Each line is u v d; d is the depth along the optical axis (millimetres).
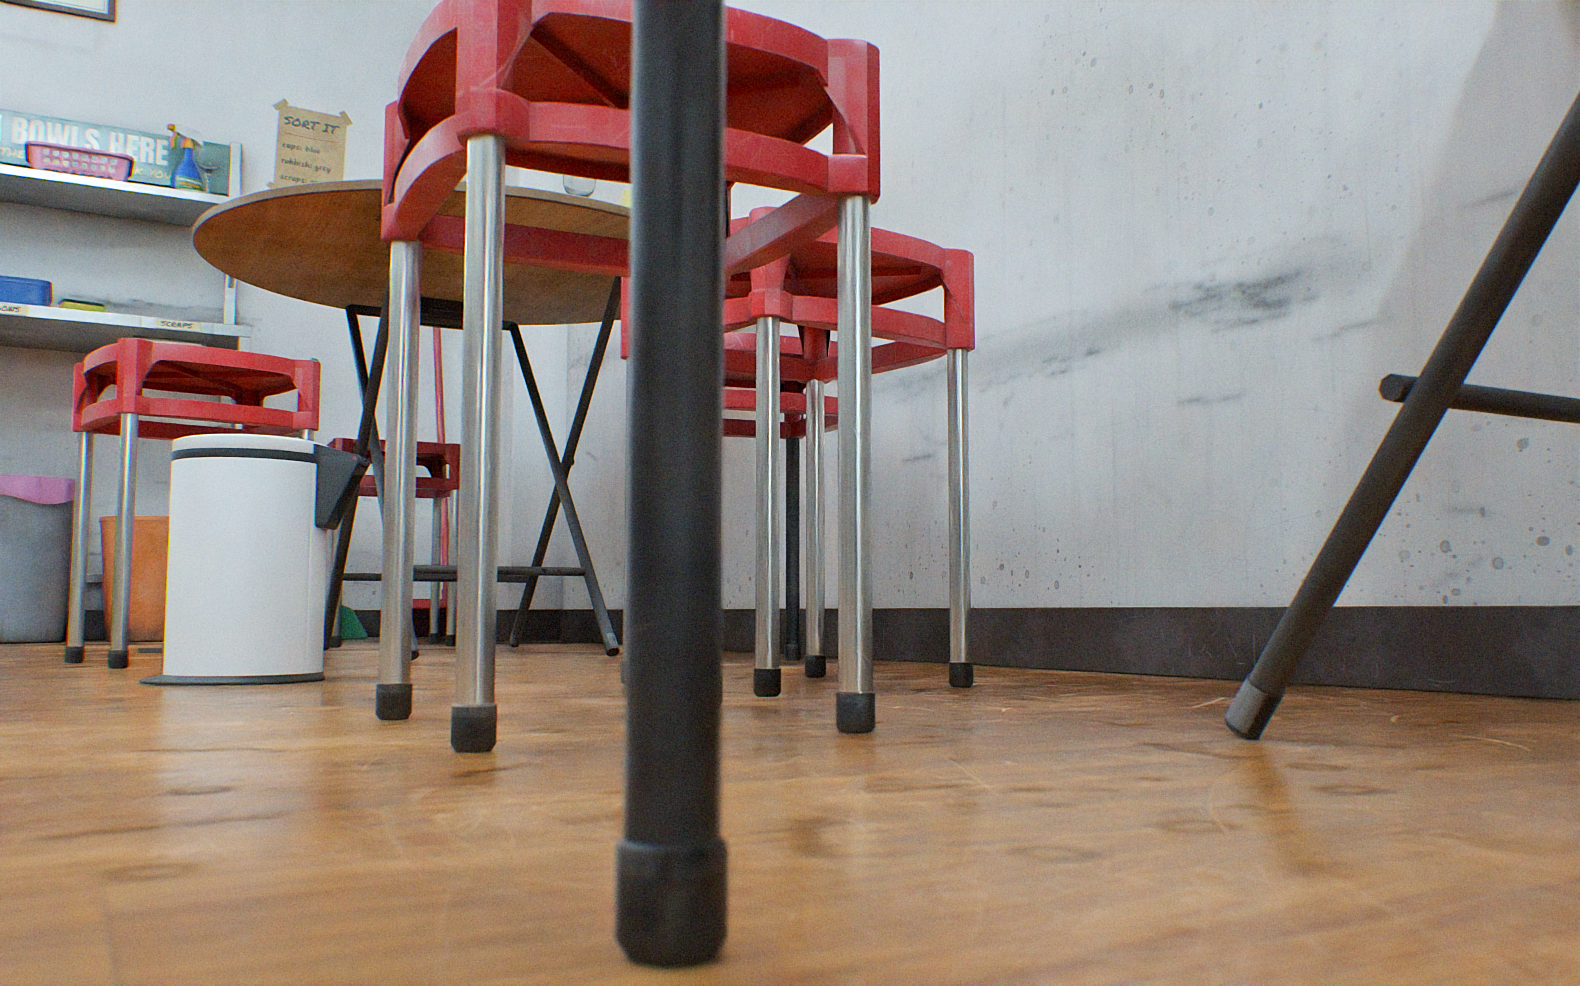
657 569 305
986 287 1985
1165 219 1663
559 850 442
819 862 420
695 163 314
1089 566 1759
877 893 374
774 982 285
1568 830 481
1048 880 392
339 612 2937
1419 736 841
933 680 1523
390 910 353
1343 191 1430
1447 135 1324
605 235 2355
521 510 3564
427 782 617
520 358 2853
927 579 2087
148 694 1273
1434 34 1342
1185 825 493
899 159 2212
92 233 3778
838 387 893
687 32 316
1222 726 915
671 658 302
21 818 511
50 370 3700
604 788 596
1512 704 1128
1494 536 1262
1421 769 666
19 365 3664
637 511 309
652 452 307
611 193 3410
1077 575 1779
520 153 1081
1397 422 720
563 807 539
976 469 1987
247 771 660
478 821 503
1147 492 1670
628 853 300
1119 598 1706
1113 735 849
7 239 3673
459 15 788
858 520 876
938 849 443
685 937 296
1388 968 295
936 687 1383
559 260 1066
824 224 964
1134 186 1715
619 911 302
